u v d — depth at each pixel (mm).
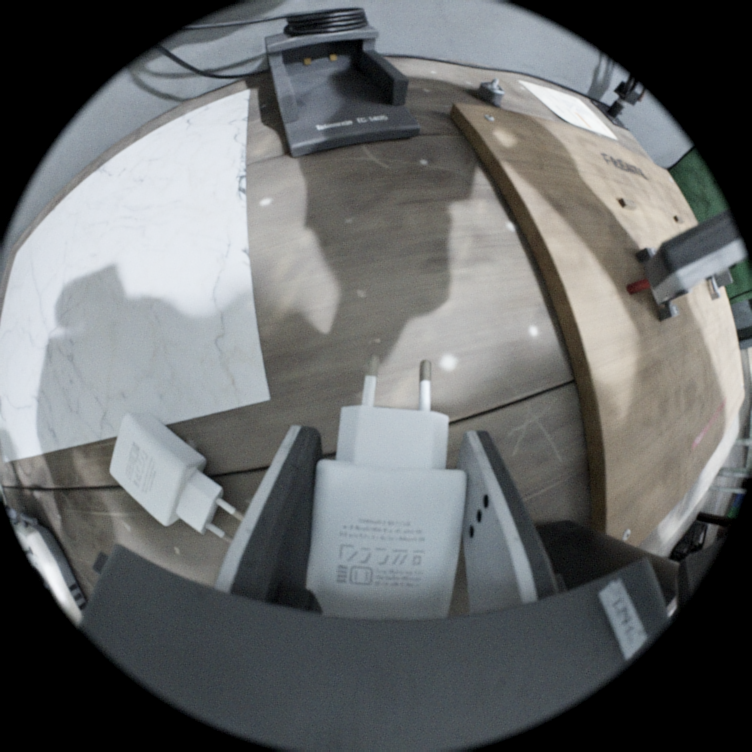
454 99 195
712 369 153
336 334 157
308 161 174
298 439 82
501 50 189
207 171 169
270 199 168
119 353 148
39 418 134
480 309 163
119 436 114
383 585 67
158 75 129
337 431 151
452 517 74
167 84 152
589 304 148
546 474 152
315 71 177
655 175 190
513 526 51
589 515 149
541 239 155
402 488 76
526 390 158
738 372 159
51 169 130
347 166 174
